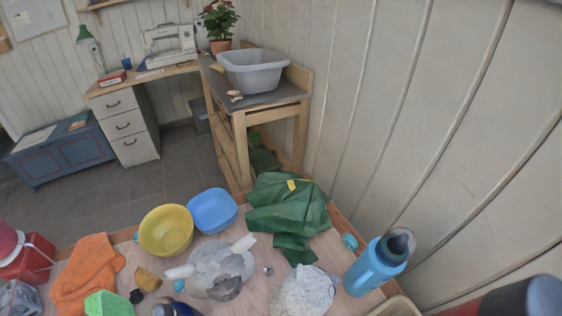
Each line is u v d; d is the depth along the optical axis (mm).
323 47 523
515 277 205
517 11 141
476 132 246
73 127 1290
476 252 274
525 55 152
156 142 1718
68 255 351
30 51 1021
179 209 420
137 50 1484
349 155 572
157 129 1933
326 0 442
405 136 382
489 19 175
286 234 420
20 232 275
